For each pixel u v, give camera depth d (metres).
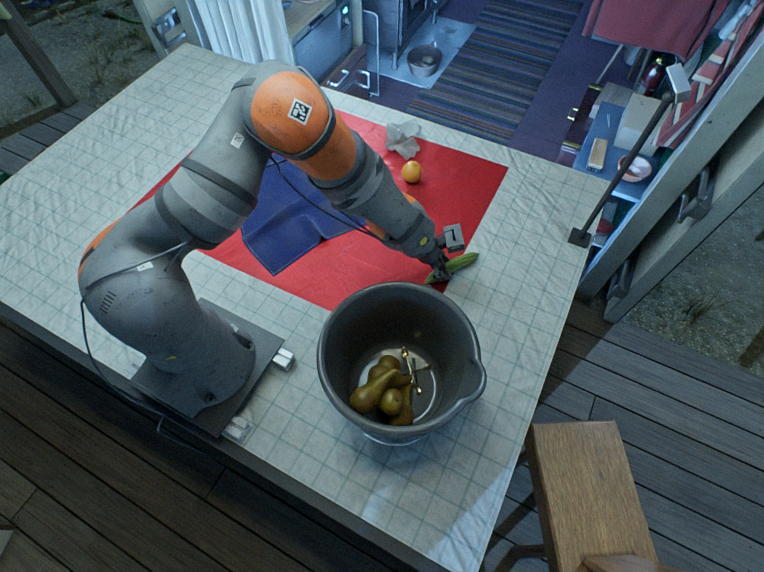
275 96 0.631
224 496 1.723
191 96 1.707
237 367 1.023
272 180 1.466
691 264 2.269
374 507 0.959
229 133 0.704
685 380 1.946
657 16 1.731
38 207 1.419
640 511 1.275
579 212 1.384
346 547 1.630
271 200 1.420
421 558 0.912
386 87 3.053
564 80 3.078
